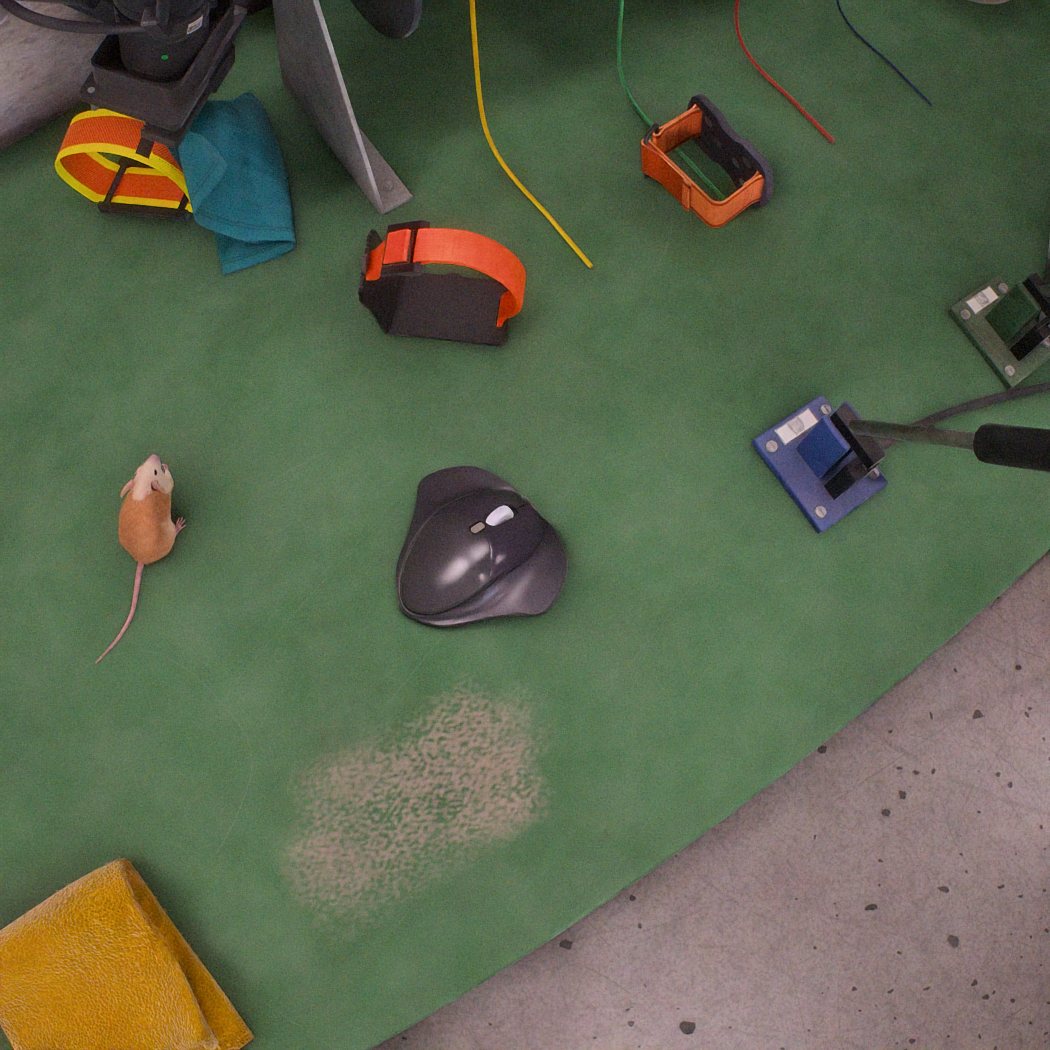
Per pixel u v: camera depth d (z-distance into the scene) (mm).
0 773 544
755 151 621
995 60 751
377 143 690
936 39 754
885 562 600
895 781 1329
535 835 545
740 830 1307
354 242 662
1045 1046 1198
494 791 553
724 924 1266
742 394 633
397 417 622
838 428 560
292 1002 511
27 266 655
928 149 709
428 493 600
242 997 510
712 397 632
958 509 613
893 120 717
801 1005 1228
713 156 684
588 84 714
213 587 585
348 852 538
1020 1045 1200
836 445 560
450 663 575
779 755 562
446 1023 1217
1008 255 680
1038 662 1387
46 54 657
